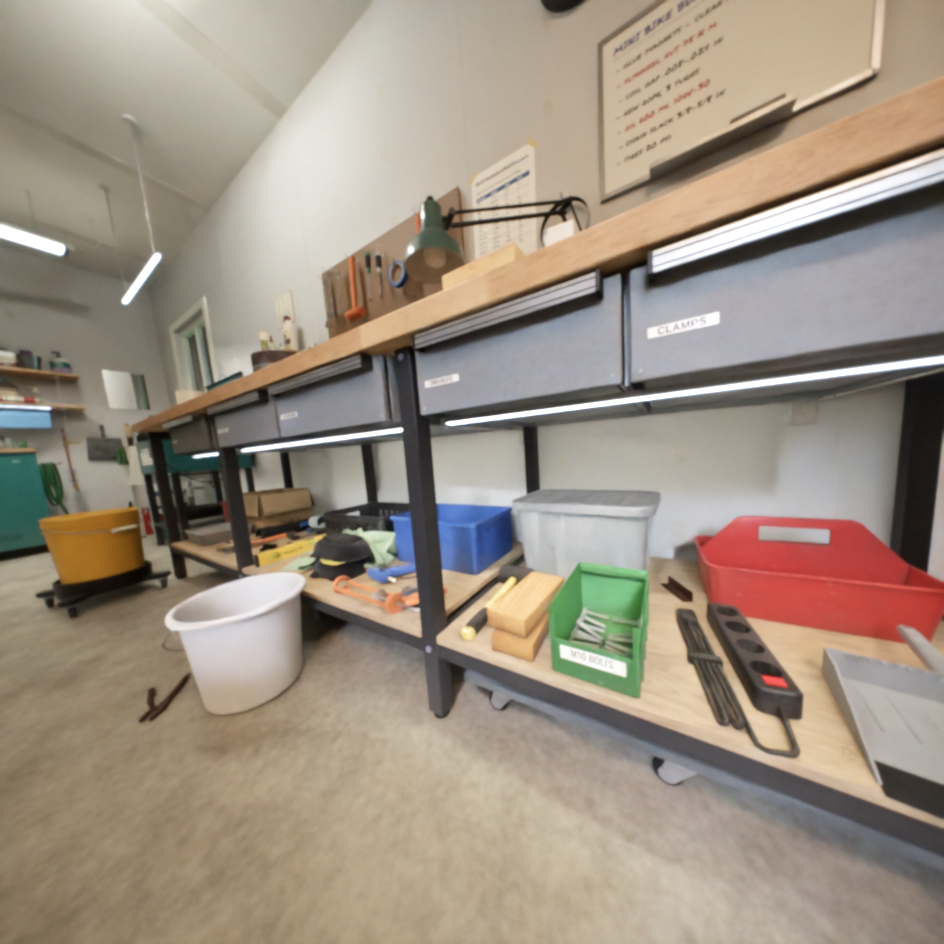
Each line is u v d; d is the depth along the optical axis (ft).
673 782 1.746
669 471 3.356
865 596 1.846
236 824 1.723
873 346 1.042
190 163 6.738
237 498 3.899
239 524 3.919
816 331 0.989
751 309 1.063
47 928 1.372
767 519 2.315
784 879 1.374
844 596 1.893
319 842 1.617
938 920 1.233
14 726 2.515
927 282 0.865
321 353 2.214
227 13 4.548
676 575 2.921
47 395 9.380
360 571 3.444
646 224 1.107
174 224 8.376
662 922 1.274
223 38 4.810
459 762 1.986
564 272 1.275
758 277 1.043
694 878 1.395
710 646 1.851
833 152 0.860
